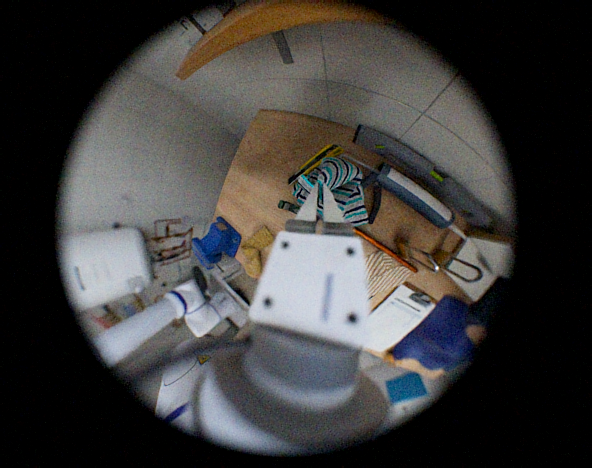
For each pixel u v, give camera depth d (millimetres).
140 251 375
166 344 1117
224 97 303
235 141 883
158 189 555
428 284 182
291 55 102
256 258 357
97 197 223
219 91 265
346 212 241
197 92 284
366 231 252
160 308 286
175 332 1402
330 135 254
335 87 141
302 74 139
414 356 176
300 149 292
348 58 76
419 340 169
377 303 248
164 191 602
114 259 245
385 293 238
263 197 357
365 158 230
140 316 198
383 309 237
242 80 196
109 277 207
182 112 413
